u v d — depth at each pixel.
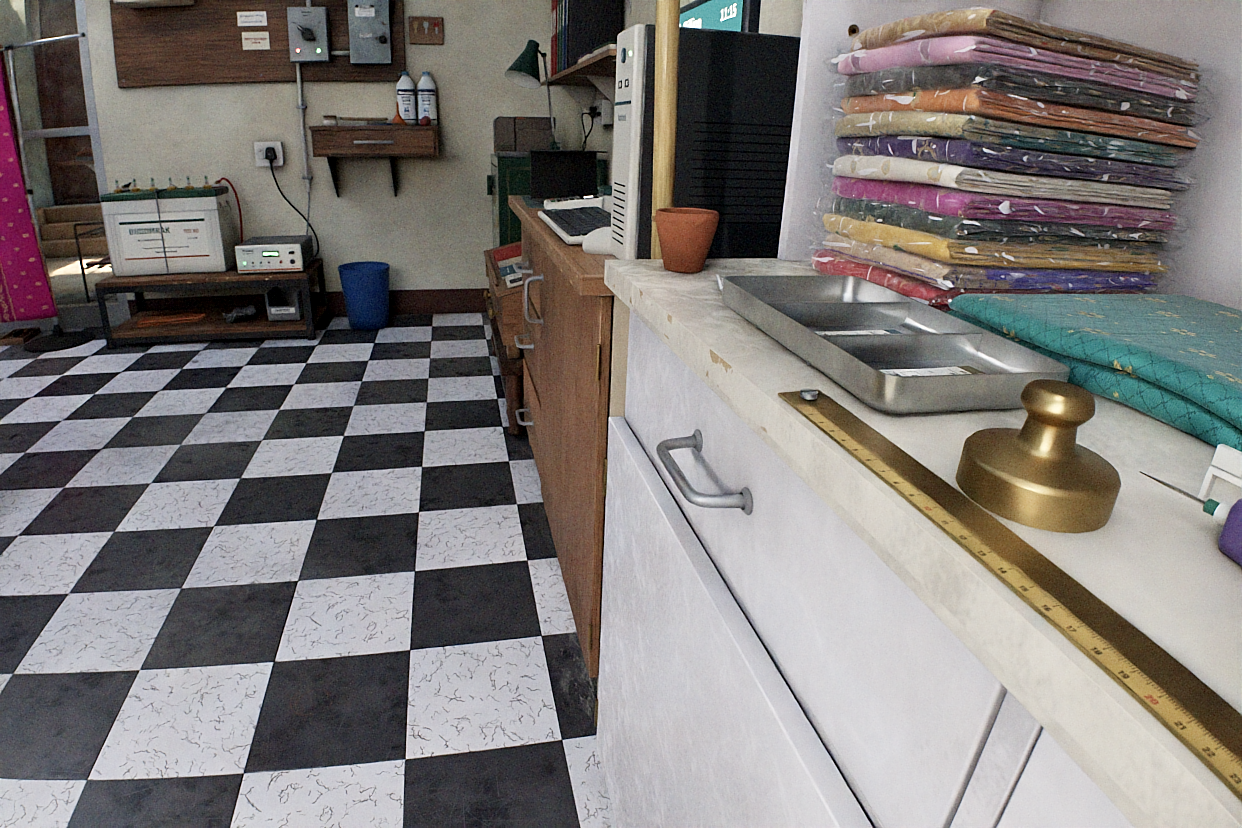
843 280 0.557
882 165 0.565
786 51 0.810
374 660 1.220
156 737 1.018
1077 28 0.646
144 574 1.412
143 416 2.198
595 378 0.906
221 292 3.255
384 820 0.921
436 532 1.621
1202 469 0.281
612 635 0.822
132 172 2.968
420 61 3.064
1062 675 0.175
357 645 1.254
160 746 1.002
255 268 2.902
